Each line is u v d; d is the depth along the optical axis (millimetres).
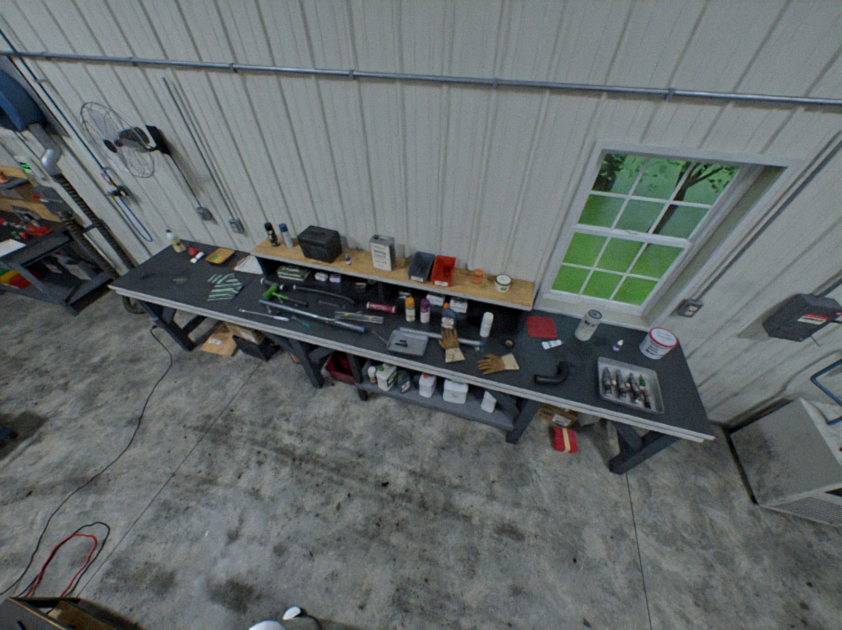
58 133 2519
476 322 2297
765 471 2284
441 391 2630
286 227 2385
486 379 1956
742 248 1659
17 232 3208
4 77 2219
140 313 3679
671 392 1897
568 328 2259
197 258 2816
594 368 2017
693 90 1292
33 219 3216
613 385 1901
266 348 3333
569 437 2595
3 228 3376
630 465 2313
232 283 2592
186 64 1809
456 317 2332
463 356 2050
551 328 2254
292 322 2290
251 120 1987
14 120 2335
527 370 2004
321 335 2204
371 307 2354
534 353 2100
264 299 2391
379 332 2226
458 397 2481
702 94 1282
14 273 3854
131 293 2550
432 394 2610
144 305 2793
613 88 1349
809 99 1208
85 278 3858
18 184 3013
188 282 2604
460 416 2538
